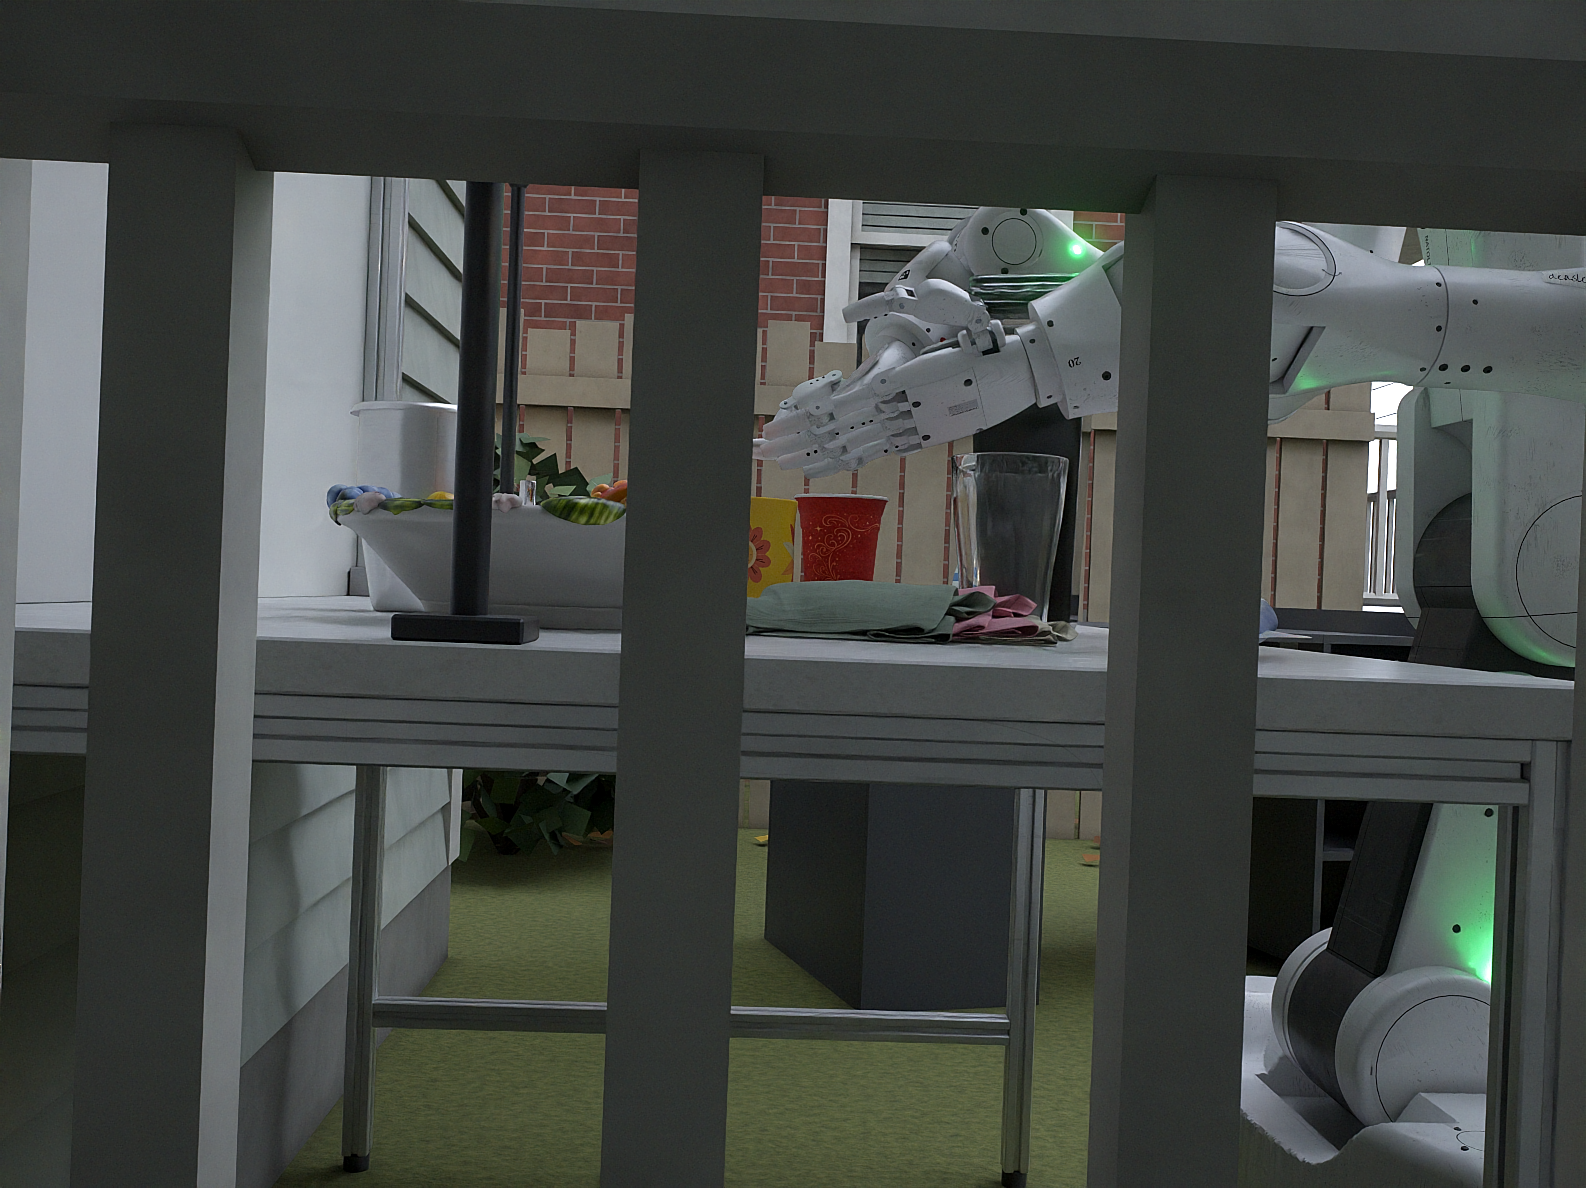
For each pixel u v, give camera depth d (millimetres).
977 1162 2076
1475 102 392
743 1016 1973
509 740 711
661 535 399
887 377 986
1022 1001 1994
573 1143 2087
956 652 825
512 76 385
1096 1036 432
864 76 387
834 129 391
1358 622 3378
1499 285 998
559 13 380
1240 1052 406
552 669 695
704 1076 400
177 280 394
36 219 1041
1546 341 996
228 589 402
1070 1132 2207
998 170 404
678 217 399
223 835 406
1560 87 391
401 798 2574
